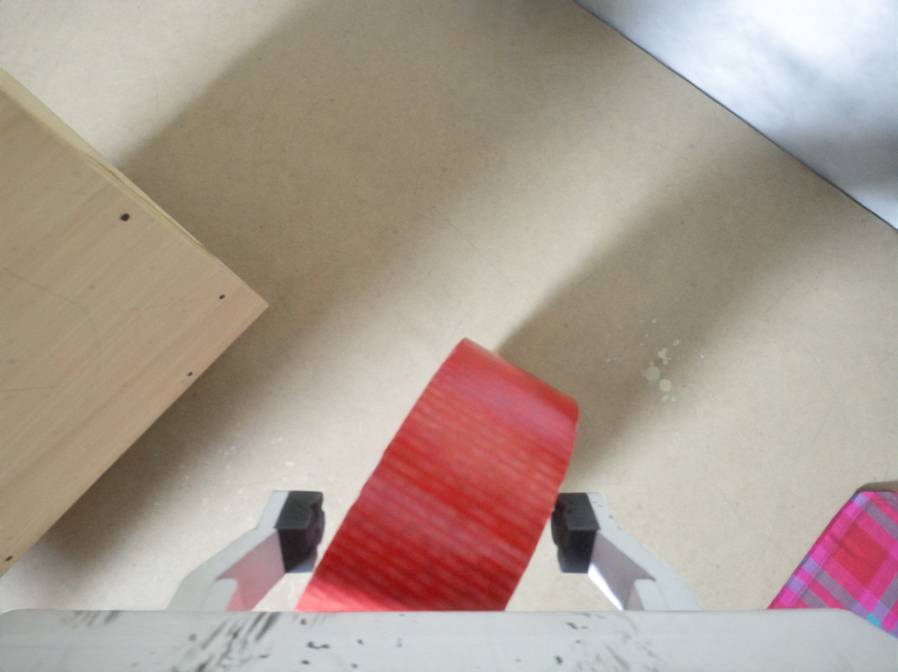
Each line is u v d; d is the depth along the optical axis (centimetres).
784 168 30.5
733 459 26.0
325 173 29.5
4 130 8.9
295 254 28.2
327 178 29.4
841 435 26.5
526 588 24.2
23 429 14.5
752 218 29.6
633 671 8.9
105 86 30.6
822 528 25.3
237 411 25.9
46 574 23.7
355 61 31.5
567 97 31.3
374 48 31.8
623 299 28.1
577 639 9.4
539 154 30.2
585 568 13.9
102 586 23.7
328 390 26.3
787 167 30.5
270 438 25.6
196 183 29.1
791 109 28.9
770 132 31.0
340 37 32.0
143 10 32.1
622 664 9.0
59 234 11.2
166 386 19.4
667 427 26.4
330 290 27.7
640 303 28.0
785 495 25.7
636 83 31.7
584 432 26.2
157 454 25.3
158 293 15.3
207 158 29.5
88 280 12.7
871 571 24.5
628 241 29.0
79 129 29.8
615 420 26.4
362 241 28.5
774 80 28.3
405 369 26.7
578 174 30.0
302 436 25.7
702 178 30.2
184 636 9.3
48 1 32.1
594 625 9.7
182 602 10.8
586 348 27.3
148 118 30.1
